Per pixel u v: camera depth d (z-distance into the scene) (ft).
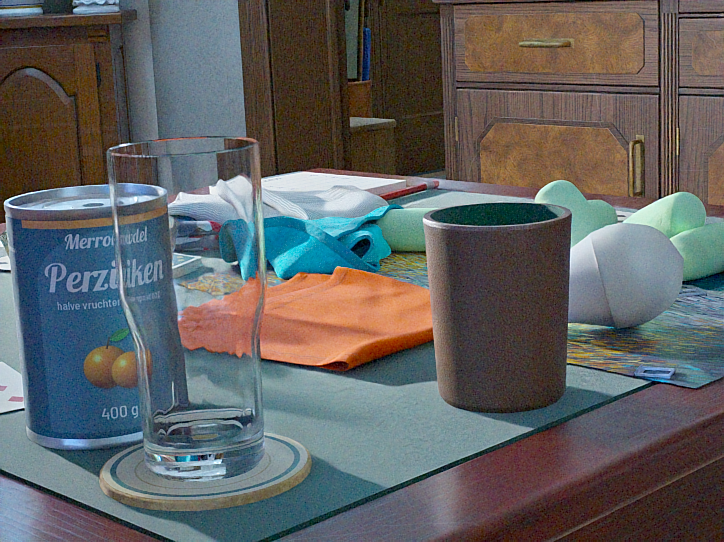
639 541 2.257
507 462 1.937
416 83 21.511
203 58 14.395
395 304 2.822
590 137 9.012
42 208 2.099
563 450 1.974
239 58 13.987
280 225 3.261
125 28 14.936
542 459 1.942
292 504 1.822
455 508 1.780
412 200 4.218
